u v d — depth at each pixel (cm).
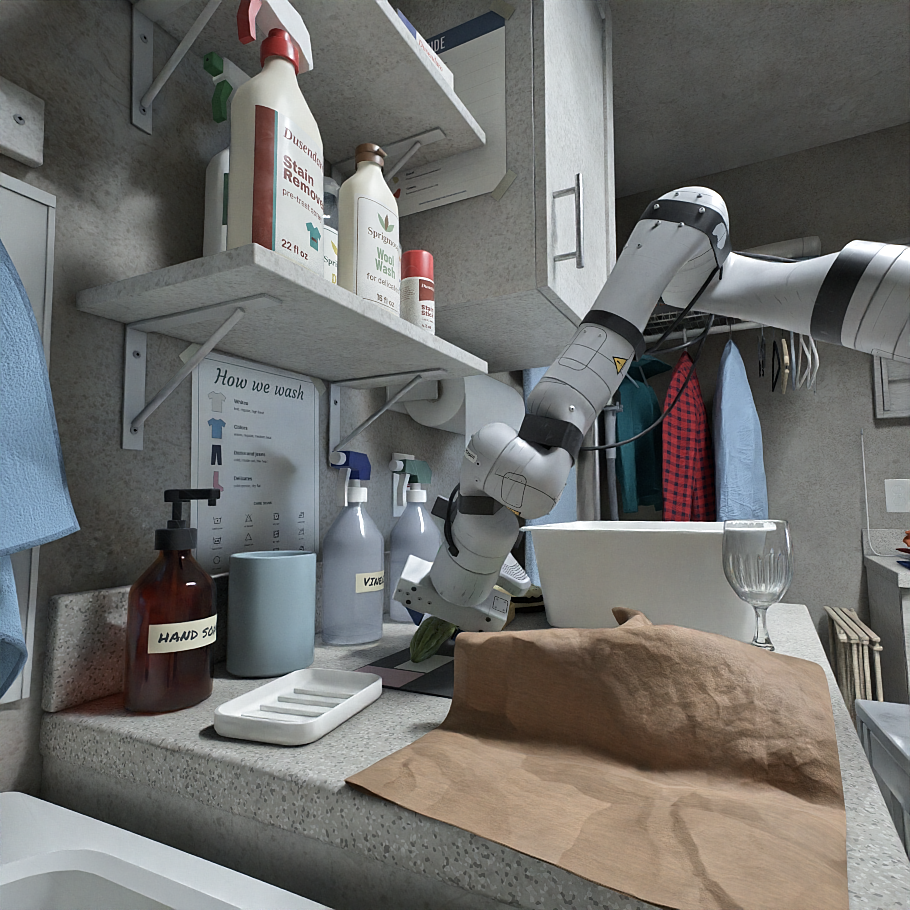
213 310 55.8
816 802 35.2
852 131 217.4
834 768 36.4
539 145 85.2
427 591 67.6
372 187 67.0
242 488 73.8
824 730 37.9
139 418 60.4
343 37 68.0
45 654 53.1
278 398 79.9
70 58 58.3
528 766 39.2
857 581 209.8
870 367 212.5
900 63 185.4
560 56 95.8
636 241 61.3
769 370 227.1
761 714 38.4
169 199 66.9
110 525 59.2
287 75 56.8
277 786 39.9
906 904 27.1
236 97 53.6
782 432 223.6
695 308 65.0
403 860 35.0
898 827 59.8
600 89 120.9
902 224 211.6
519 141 86.6
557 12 95.2
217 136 73.4
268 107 53.2
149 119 64.7
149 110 64.7
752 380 229.5
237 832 42.0
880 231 214.3
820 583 214.7
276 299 53.6
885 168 215.2
